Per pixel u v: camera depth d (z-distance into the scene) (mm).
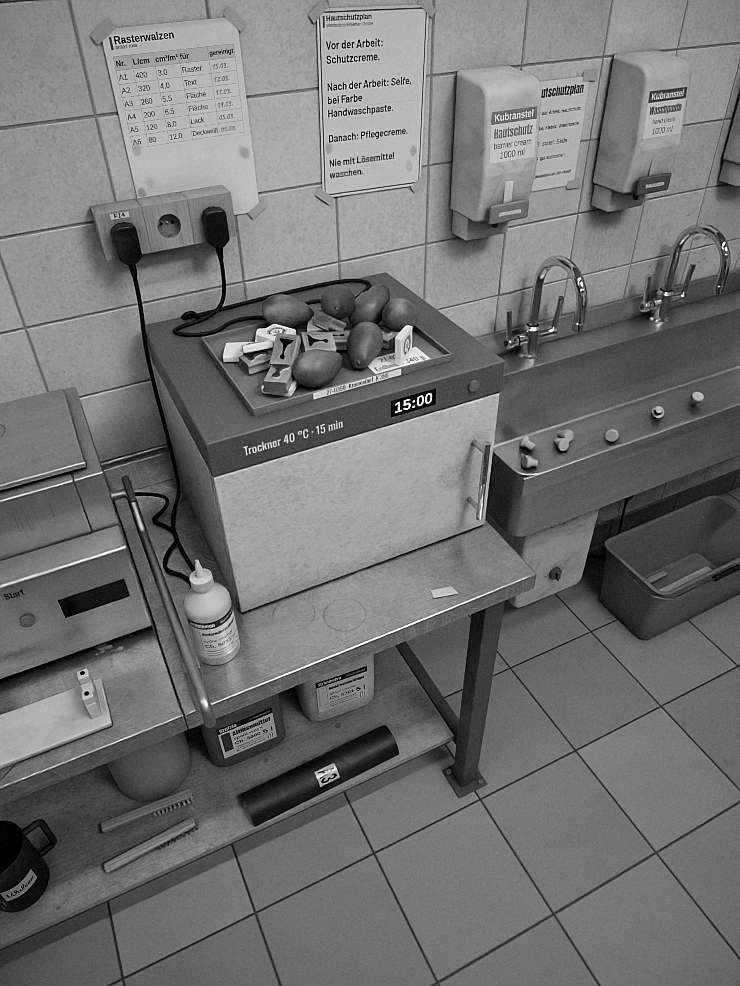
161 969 1490
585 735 1892
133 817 1543
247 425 1006
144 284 1259
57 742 1014
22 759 1000
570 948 1501
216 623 1063
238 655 1139
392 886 1610
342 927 1546
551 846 1669
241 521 1086
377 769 1647
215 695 1081
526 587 1272
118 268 1223
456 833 1700
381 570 1278
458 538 1338
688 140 1610
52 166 1090
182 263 1267
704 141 1633
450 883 1611
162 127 1123
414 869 1637
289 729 1735
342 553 1230
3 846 1456
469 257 1533
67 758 1005
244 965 1493
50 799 1608
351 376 1099
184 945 1525
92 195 1139
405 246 1448
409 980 1464
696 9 1423
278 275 1364
